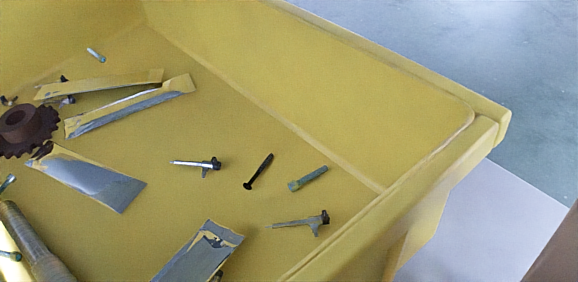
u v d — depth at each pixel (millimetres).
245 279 310
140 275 322
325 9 785
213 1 397
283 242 327
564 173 476
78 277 326
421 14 737
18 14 478
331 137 368
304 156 384
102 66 529
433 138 265
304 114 383
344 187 355
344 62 293
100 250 342
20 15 480
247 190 366
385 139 306
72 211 373
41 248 326
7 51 490
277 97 406
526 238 305
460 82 605
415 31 704
